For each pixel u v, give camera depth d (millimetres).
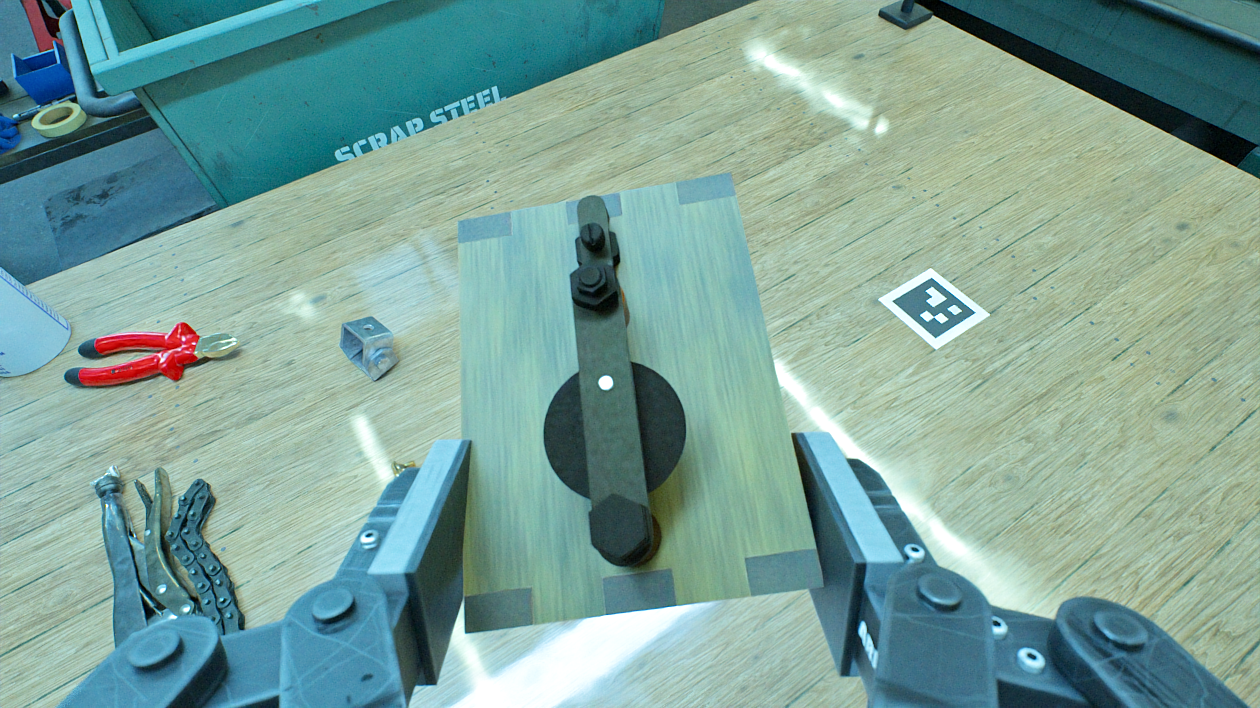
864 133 857
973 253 718
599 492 100
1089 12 1682
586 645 494
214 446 617
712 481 111
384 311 710
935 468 567
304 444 613
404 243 774
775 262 725
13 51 2583
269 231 799
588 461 102
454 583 106
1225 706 66
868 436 589
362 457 602
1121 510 536
